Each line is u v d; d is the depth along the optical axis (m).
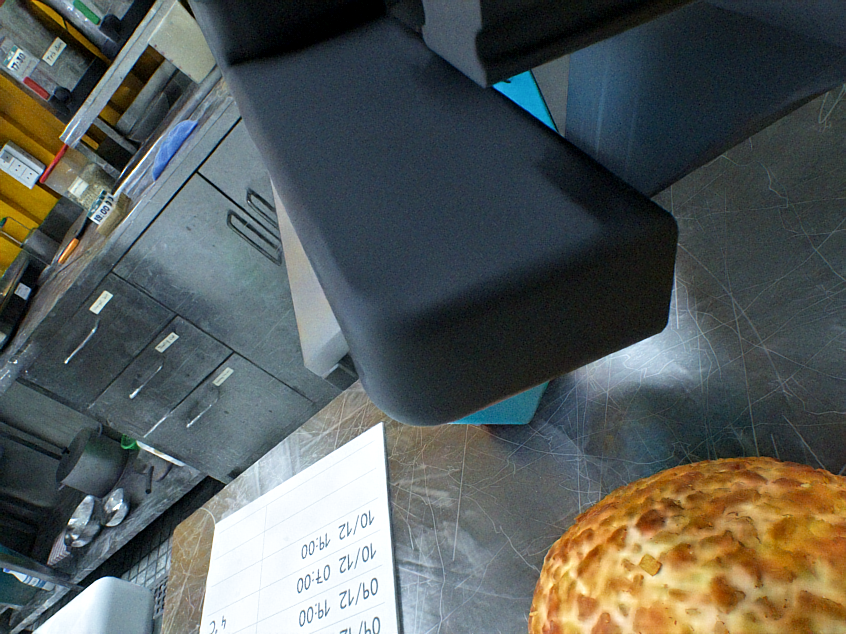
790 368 0.196
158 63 1.793
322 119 0.053
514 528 0.239
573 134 0.141
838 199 0.212
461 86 0.051
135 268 1.481
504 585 0.230
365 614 0.269
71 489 2.952
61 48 1.515
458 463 0.278
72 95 1.553
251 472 0.405
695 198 0.257
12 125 1.833
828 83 0.081
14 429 2.586
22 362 1.613
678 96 0.106
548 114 0.149
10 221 2.051
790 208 0.223
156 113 1.653
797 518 0.126
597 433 0.234
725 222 0.240
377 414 0.339
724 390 0.207
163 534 2.387
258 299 1.588
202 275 1.518
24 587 2.538
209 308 1.586
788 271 0.212
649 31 0.107
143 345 1.637
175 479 2.150
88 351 1.627
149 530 2.494
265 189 1.391
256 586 0.335
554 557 0.164
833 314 0.195
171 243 1.450
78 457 2.423
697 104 0.103
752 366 0.205
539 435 0.253
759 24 0.086
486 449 0.270
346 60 0.061
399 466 0.305
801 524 0.125
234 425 1.886
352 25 0.067
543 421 0.255
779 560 0.121
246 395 1.808
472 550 0.248
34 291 1.991
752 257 0.225
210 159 1.329
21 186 1.957
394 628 0.254
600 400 0.241
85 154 1.656
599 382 0.245
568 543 0.163
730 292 0.224
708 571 0.127
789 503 0.129
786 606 0.116
